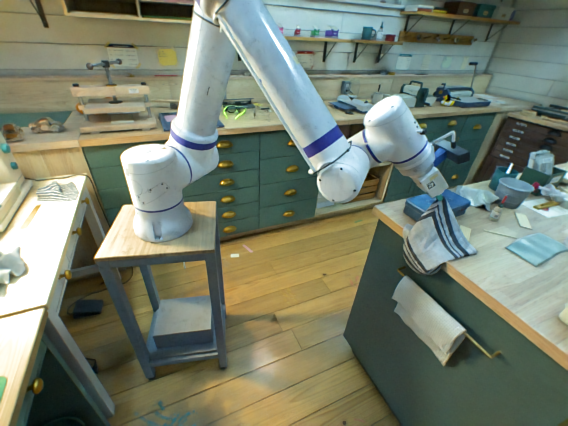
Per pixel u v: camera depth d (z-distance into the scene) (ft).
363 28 7.352
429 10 7.491
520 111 8.580
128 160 2.629
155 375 4.249
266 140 5.787
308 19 6.936
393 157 2.289
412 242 2.717
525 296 2.202
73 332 4.782
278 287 5.844
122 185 5.091
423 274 2.707
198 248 3.003
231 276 6.036
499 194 3.375
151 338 4.249
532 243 2.776
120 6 5.416
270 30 1.790
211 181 5.774
